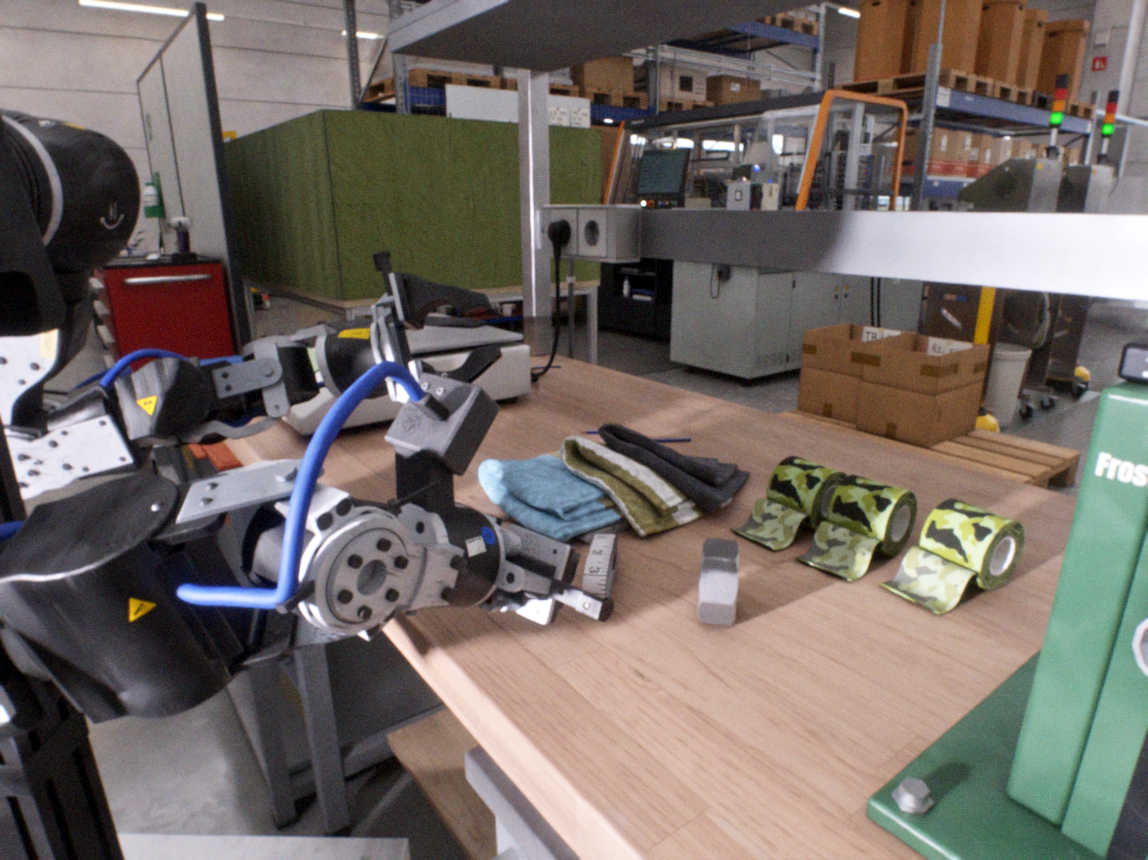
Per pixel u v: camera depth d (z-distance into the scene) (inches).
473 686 16.74
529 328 53.54
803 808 13.21
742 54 363.41
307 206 113.41
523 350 39.74
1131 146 445.21
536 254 51.49
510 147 119.68
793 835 12.63
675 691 16.51
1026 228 25.83
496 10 32.86
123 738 63.06
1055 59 292.43
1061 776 11.84
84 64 319.23
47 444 22.01
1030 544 23.53
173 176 151.40
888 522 21.87
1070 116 298.13
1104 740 11.19
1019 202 140.34
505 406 40.23
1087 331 272.32
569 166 127.63
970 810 12.51
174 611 11.54
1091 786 11.47
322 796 50.90
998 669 17.14
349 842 31.12
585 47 40.70
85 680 11.67
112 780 58.28
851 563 21.95
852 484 23.08
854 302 202.46
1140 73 433.71
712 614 18.71
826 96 192.51
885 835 12.59
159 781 58.28
